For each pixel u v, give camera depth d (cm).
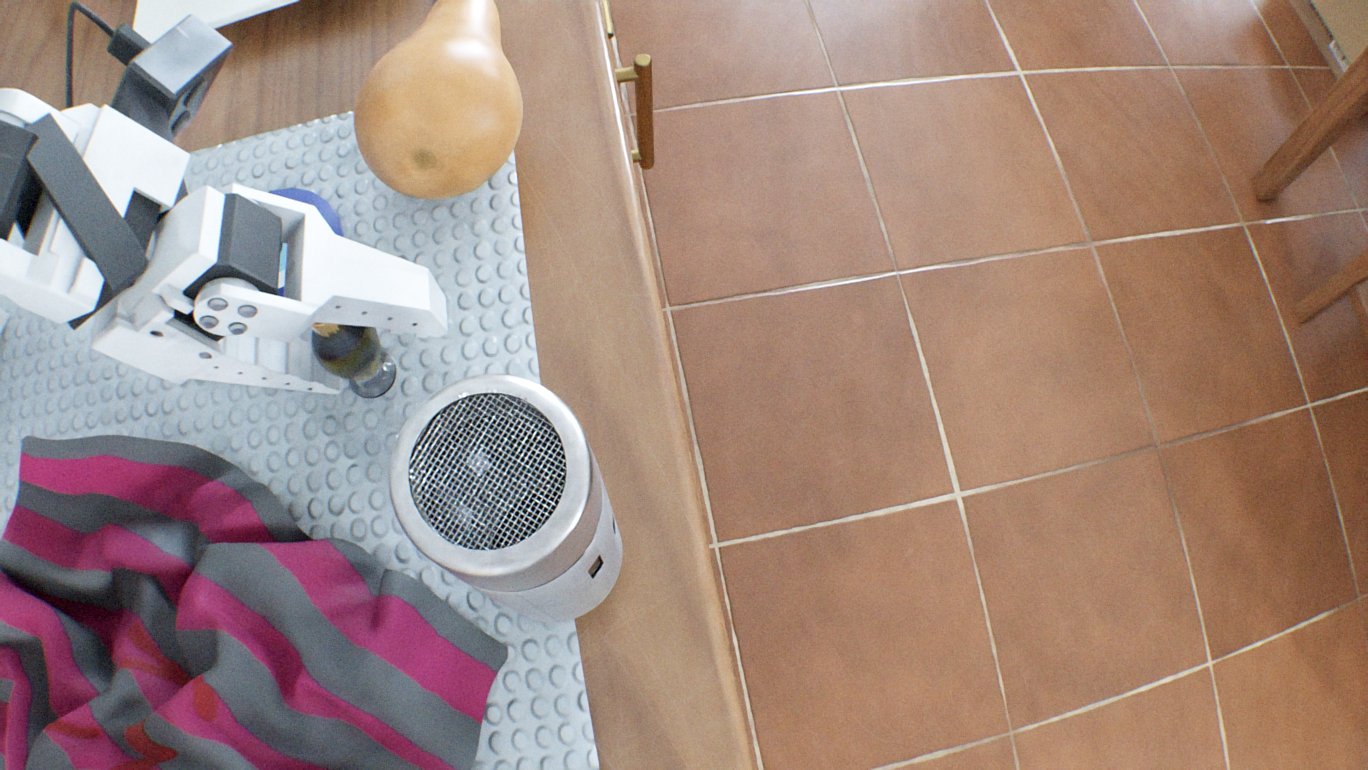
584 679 31.9
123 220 22.6
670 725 31.5
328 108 39.4
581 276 36.8
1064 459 122.5
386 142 32.6
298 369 31.7
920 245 132.3
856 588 116.8
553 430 22.6
